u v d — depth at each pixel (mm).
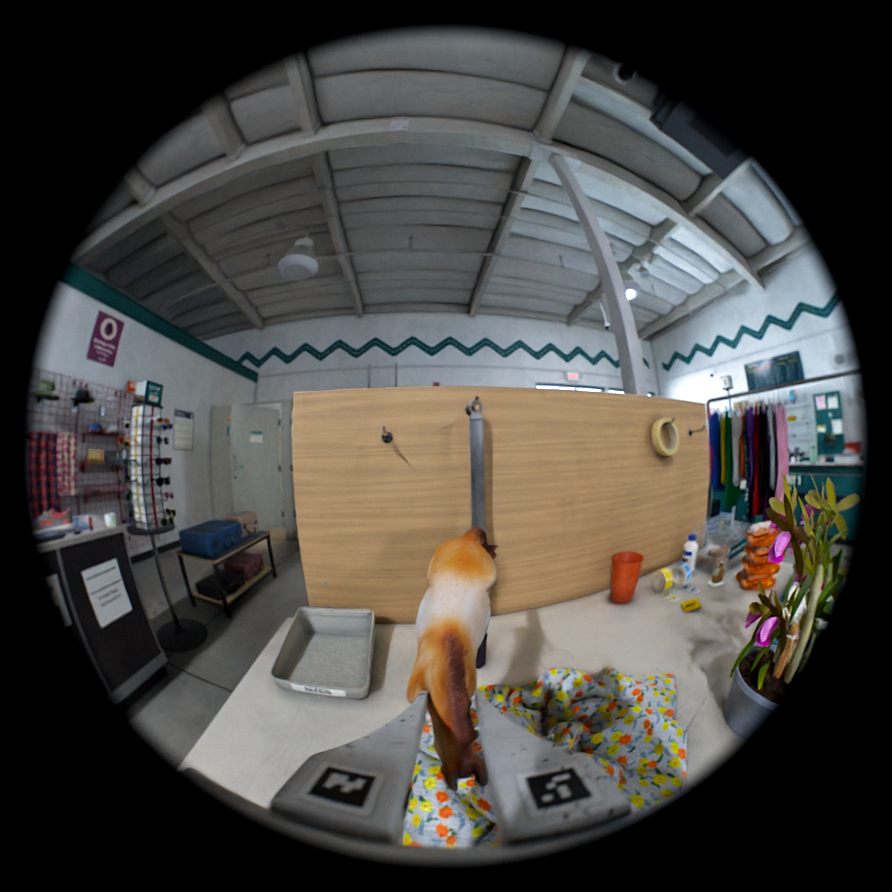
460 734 71
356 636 454
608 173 1598
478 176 2319
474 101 1154
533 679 320
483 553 195
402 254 3925
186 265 2485
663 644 301
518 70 734
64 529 309
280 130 1128
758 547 314
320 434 519
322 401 522
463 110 1288
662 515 607
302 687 265
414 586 529
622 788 74
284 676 291
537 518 562
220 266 2996
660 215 2171
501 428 560
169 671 600
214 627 1212
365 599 516
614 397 597
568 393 581
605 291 1575
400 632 484
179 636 899
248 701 206
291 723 195
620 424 596
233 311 4432
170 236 1770
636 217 2505
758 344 2725
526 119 1322
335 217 2697
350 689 277
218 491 3567
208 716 477
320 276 4239
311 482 514
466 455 550
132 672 365
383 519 528
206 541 1440
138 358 1749
